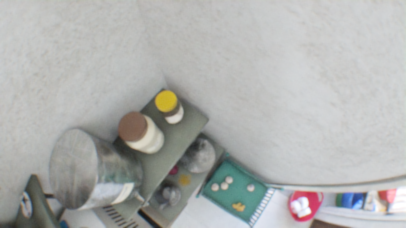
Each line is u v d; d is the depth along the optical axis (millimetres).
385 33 63
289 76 205
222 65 288
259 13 155
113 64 320
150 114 523
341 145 222
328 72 152
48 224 128
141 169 415
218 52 264
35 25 100
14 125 119
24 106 138
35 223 113
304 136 289
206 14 205
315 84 181
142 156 451
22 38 87
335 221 758
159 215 615
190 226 1146
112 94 370
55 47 161
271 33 168
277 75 220
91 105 317
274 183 817
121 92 399
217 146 742
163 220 591
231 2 164
